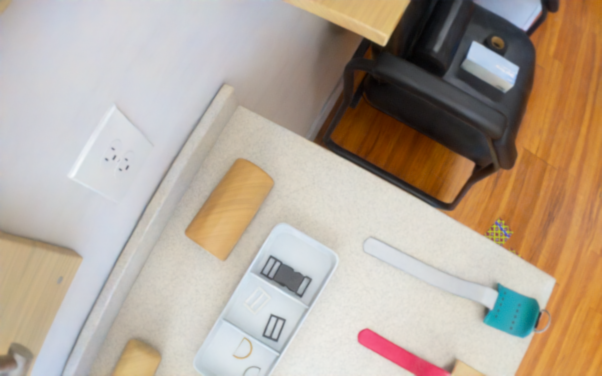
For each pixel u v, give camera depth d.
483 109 0.856
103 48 0.335
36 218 0.356
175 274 0.617
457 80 1.123
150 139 0.504
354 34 1.365
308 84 1.133
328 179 0.643
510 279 0.606
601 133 1.598
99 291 0.560
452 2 1.065
